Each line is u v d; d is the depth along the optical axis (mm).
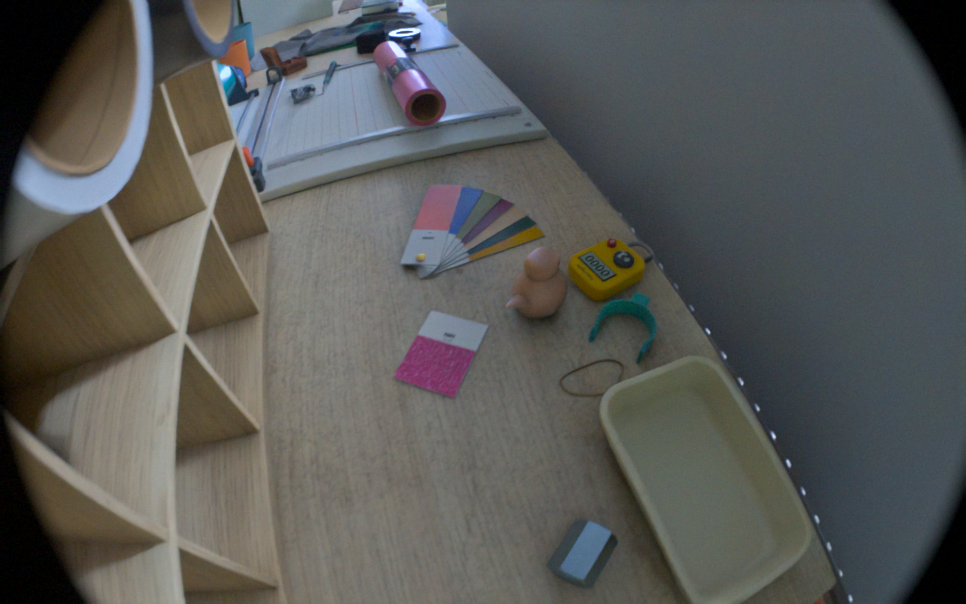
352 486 287
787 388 364
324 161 526
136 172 234
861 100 202
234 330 360
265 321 374
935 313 185
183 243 258
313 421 319
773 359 379
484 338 366
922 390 202
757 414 424
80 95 85
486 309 385
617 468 292
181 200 267
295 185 503
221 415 272
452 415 323
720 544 246
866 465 263
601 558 233
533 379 340
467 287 401
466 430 315
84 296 165
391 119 589
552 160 531
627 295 391
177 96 299
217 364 337
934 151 155
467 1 972
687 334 362
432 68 722
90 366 192
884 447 243
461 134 549
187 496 260
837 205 261
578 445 305
